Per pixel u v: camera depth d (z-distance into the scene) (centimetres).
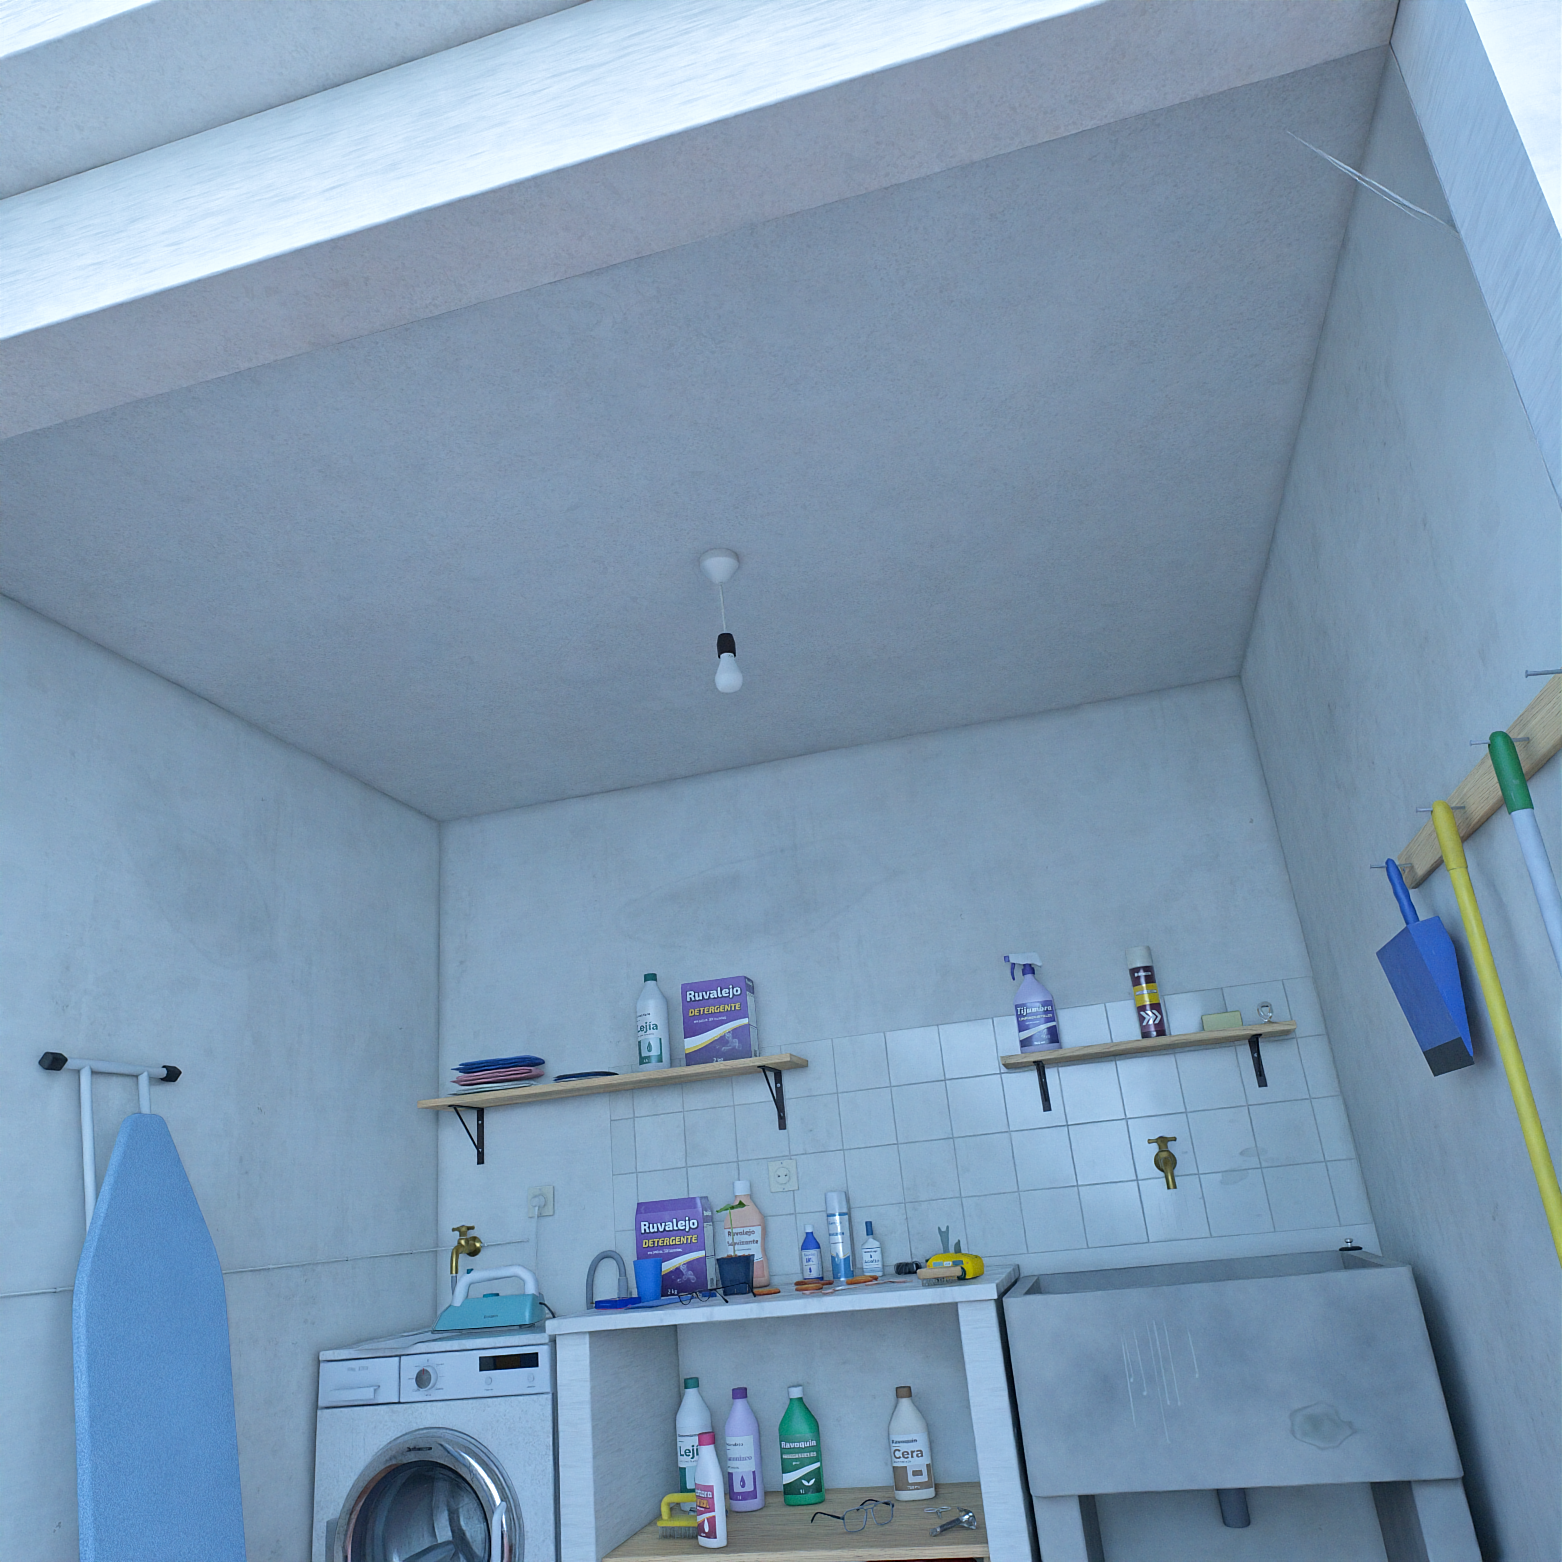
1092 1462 230.6
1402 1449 218.6
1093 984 317.3
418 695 295.3
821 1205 317.7
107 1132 236.6
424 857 372.4
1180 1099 302.9
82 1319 203.7
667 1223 313.2
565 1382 264.3
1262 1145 294.8
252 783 298.3
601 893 363.1
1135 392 207.9
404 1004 347.2
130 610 244.8
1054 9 114.6
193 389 185.0
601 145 124.8
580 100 127.7
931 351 192.8
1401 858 199.1
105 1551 192.6
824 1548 244.6
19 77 134.6
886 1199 313.9
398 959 348.2
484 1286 334.7
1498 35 101.0
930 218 166.5
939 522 242.1
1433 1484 219.0
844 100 121.1
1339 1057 289.1
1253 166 163.2
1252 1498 273.0
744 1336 312.6
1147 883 321.8
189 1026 263.1
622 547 239.7
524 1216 338.0
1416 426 161.3
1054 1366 237.4
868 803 349.7
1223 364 202.9
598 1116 341.5
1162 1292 236.5
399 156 132.4
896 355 192.9
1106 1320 237.6
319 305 140.5
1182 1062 305.5
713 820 360.9
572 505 224.2
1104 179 162.9
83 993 236.9
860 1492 288.7
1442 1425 218.1
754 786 360.9
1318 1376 225.4
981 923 330.1
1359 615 204.5
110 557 226.1
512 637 271.3
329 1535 266.3
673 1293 307.3
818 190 131.5
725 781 363.9
